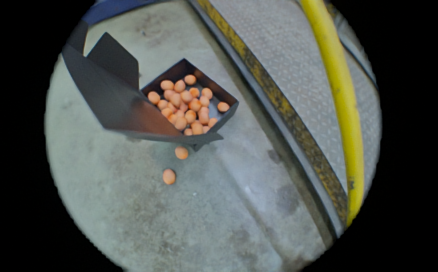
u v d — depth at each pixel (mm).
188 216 514
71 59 222
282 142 628
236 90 718
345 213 406
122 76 468
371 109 507
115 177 551
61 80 720
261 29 639
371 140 457
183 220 508
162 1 1001
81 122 630
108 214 499
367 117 492
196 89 655
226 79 740
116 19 919
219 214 520
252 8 704
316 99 509
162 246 472
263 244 484
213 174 571
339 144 448
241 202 537
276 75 540
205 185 556
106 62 398
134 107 325
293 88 522
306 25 677
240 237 492
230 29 656
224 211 524
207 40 841
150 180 554
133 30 868
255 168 584
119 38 840
